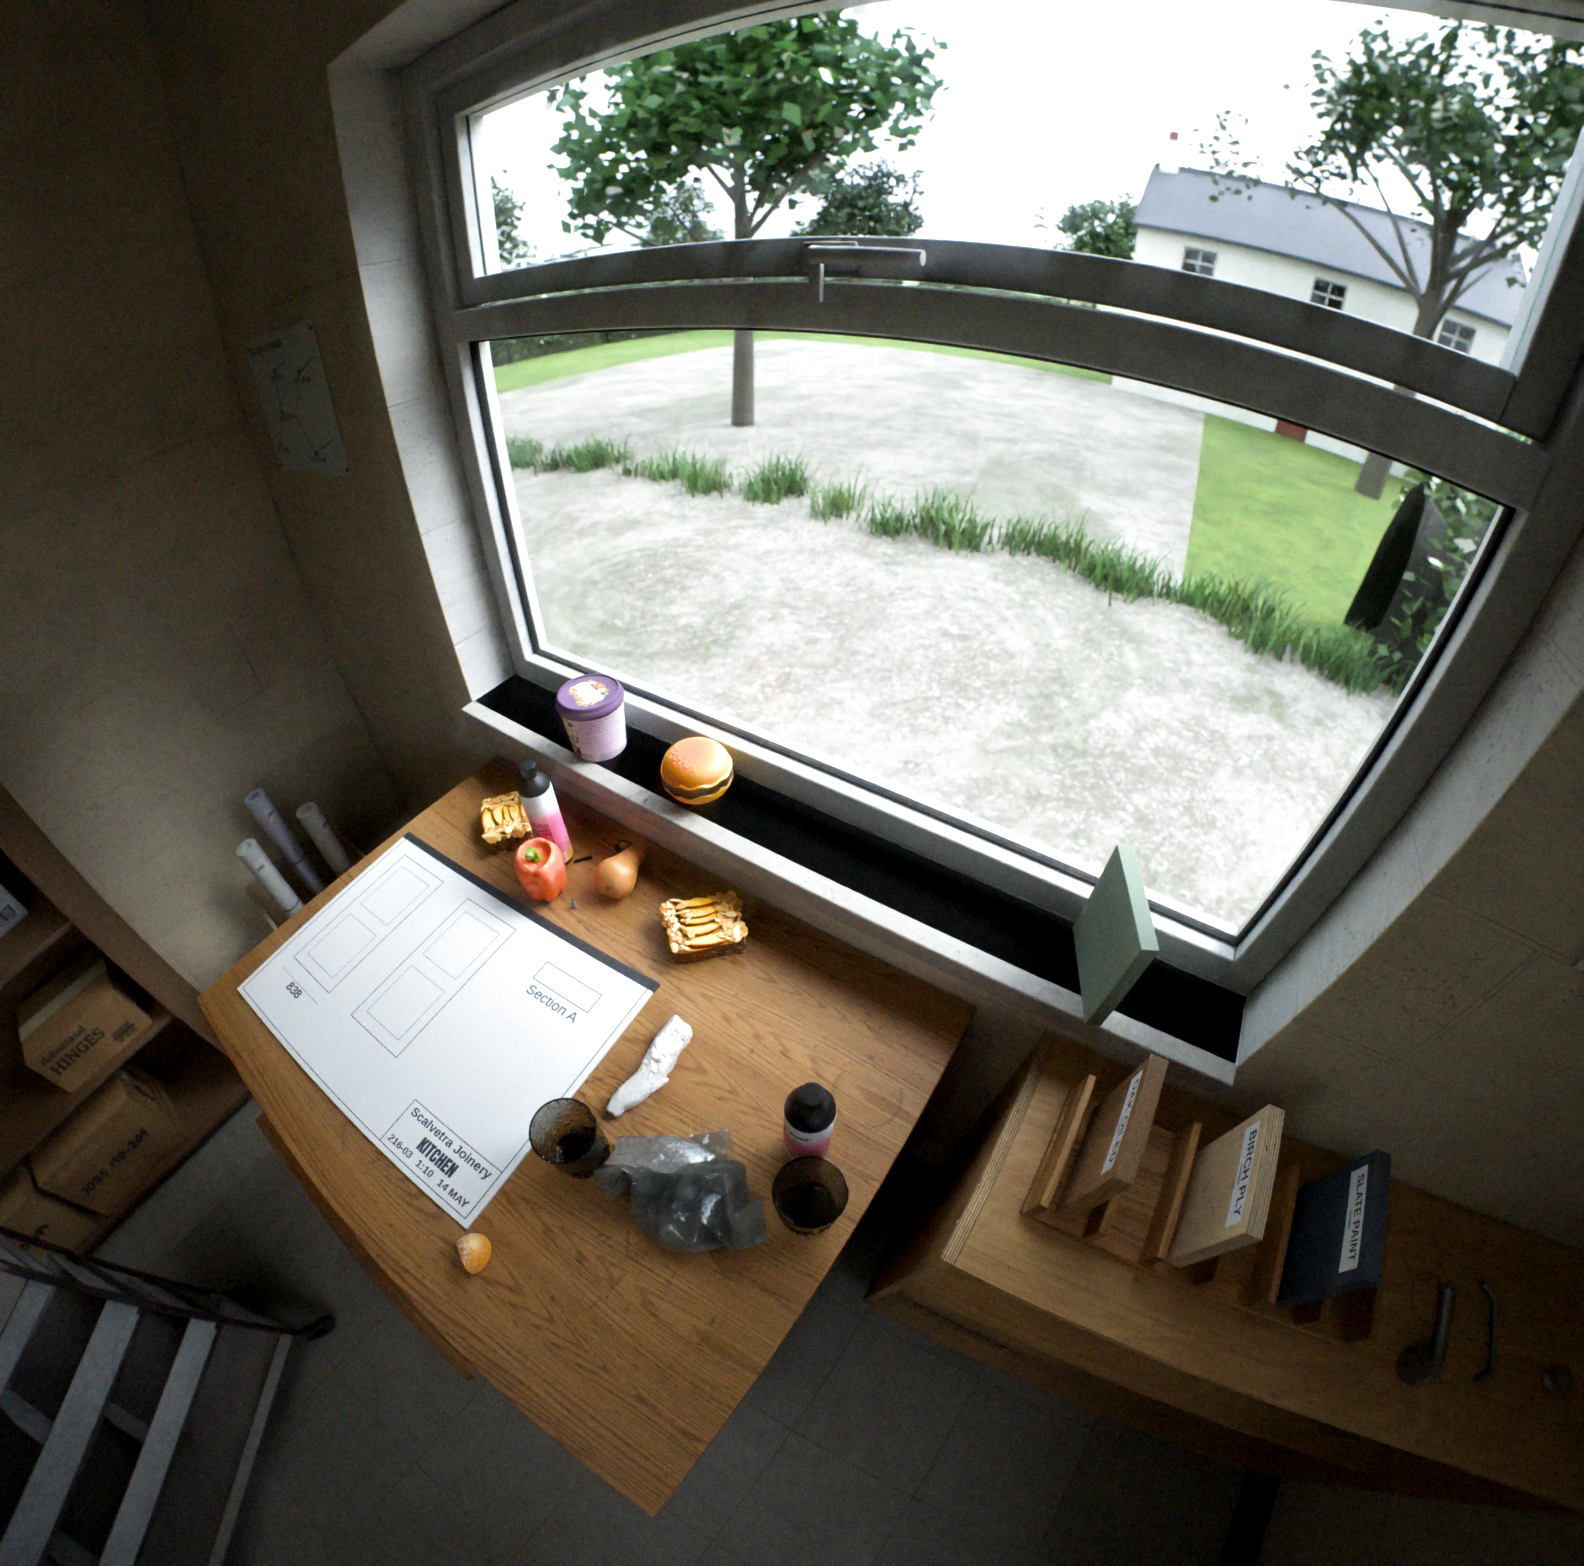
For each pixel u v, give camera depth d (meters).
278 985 0.847
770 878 0.910
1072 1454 0.913
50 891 0.867
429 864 1.048
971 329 0.486
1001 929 0.825
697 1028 0.848
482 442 0.945
